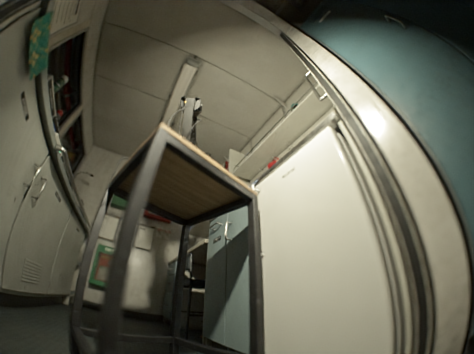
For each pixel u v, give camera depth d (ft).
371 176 1.487
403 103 1.196
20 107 1.035
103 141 7.561
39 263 2.018
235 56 4.922
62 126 4.295
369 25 1.624
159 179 2.280
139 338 1.725
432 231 0.751
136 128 7.075
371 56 1.580
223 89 5.842
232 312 2.445
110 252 5.545
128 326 3.692
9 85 0.715
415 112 1.084
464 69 0.561
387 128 1.235
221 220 3.867
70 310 3.118
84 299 4.550
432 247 0.717
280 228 2.193
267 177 2.814
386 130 1.241
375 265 1.098
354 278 1.203
